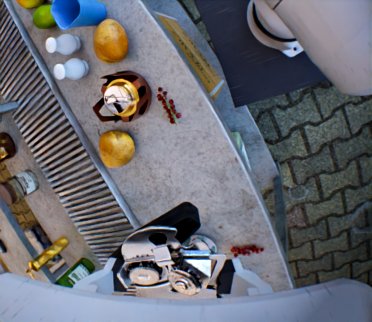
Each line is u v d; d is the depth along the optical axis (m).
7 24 0.619
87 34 0.504
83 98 0.555
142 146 0.494
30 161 0.752
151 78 0.446
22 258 0.867
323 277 0.842
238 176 0.387
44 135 0.630
